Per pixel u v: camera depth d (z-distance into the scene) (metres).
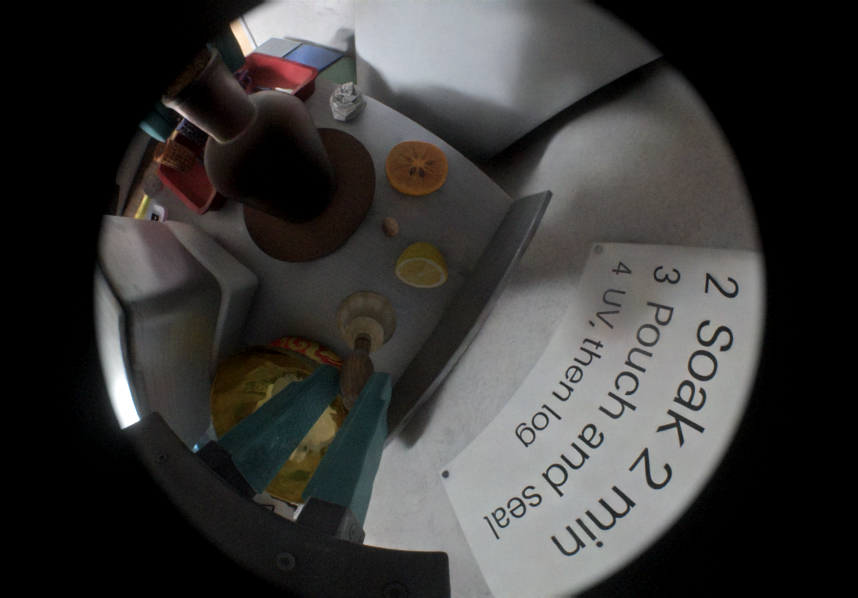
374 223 0.226
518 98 0.166
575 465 0.052
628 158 0.098
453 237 0.256
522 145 0.444
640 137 0.082
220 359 0.134
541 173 0.257
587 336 0.092
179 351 0.064
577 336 0.099
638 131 0.084
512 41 0.073
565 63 0.078
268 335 0.207
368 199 0.192
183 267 0.074
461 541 0.057
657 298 0.057
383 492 0.144
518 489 0.065
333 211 0.184
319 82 0.147
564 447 0.064
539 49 0.072
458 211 0.252
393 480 0.149
